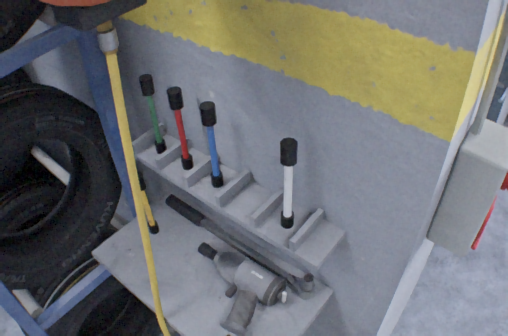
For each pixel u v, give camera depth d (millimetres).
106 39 503
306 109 677
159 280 963
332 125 660
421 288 2014
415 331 1843
